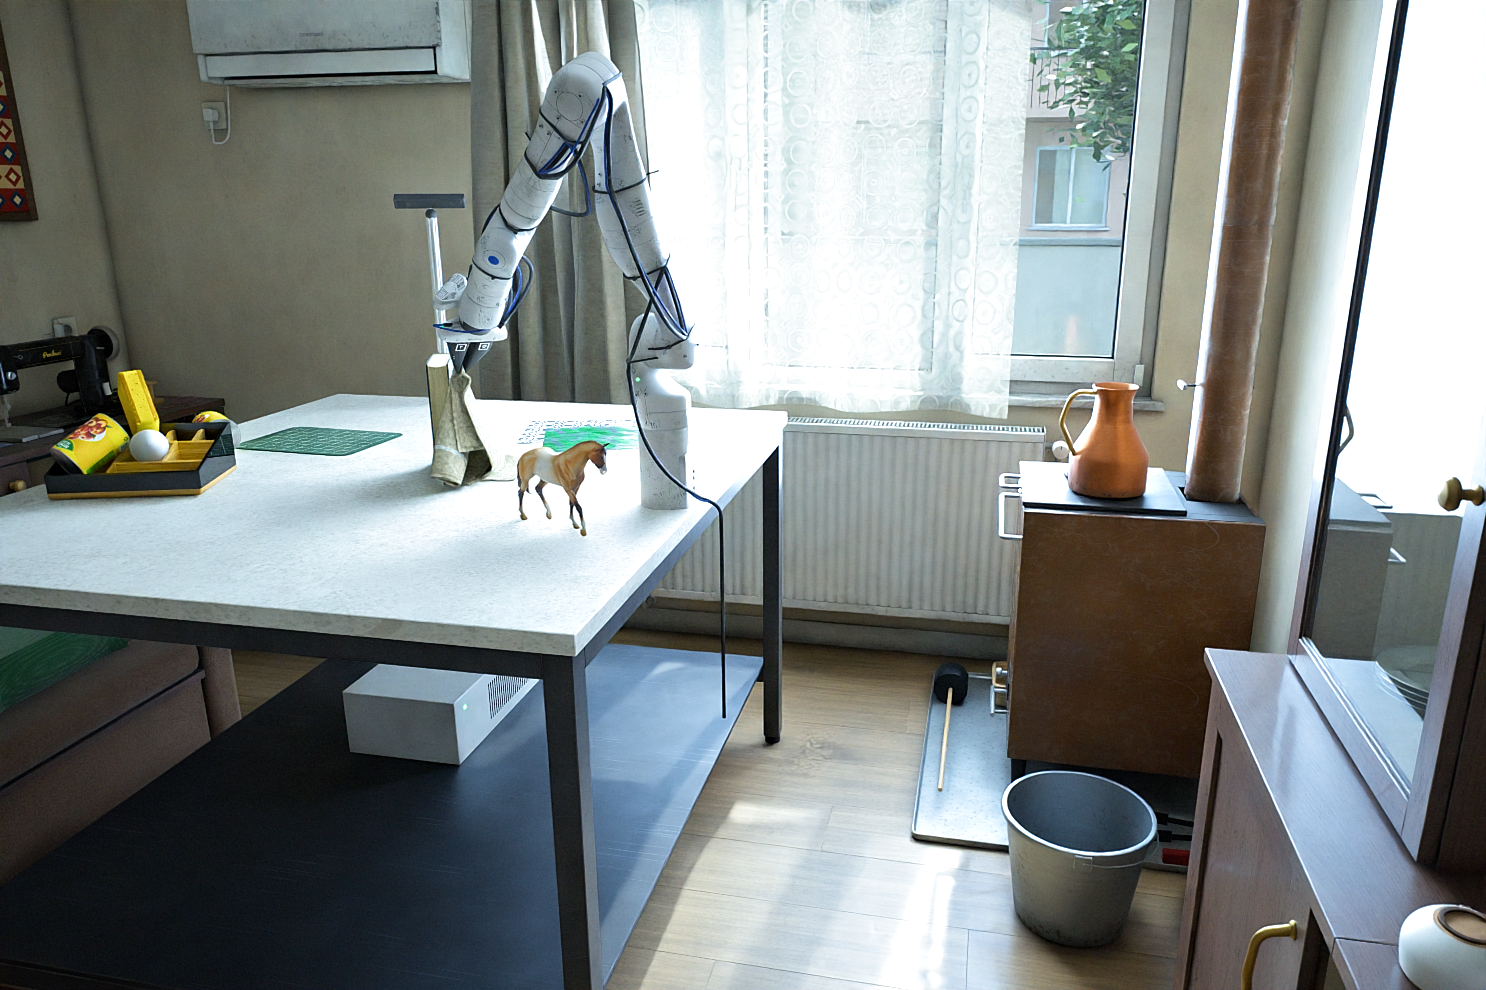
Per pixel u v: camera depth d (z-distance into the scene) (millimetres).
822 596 3251
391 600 1400
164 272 3586
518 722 2448
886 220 2898
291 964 1680
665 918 2132
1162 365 2964
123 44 3386
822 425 3100
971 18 2770
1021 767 2534
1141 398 3025
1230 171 2233
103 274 3589
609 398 2990
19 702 2196
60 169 3402
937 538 3121
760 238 3162
